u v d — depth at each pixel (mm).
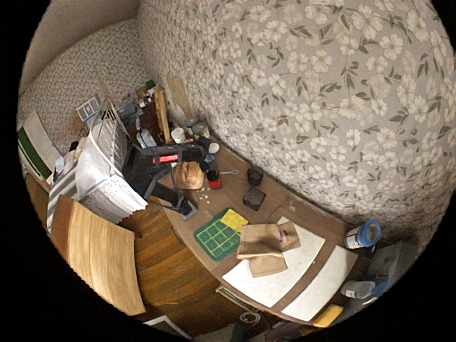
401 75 115
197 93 890
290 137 472
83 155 658
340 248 255
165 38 904
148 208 1073
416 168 101
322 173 422
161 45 1059
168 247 736
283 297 132
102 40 1395
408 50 72
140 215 968
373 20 112
